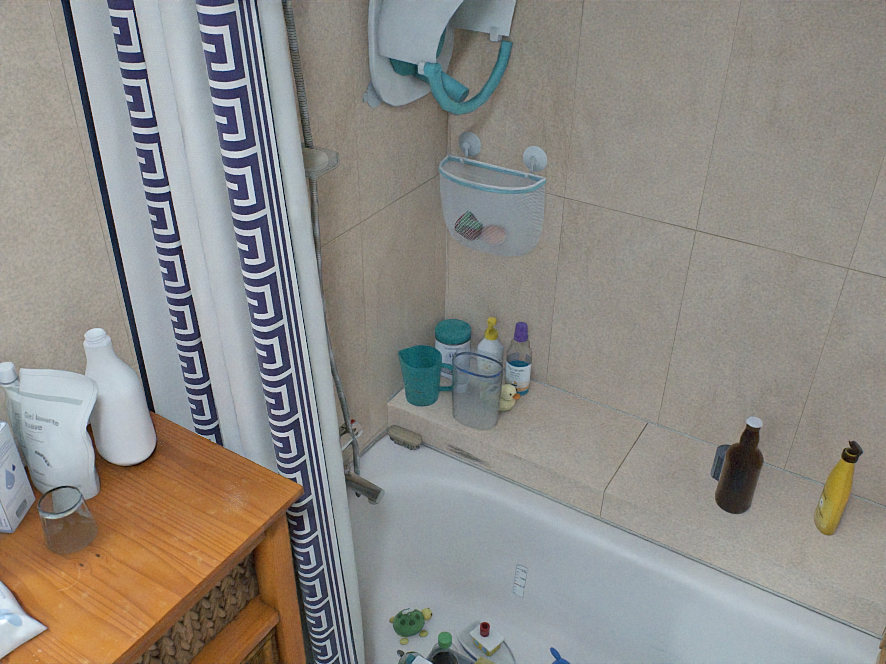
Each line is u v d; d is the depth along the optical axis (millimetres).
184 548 1050
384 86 1608
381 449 2053
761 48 1484
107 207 1142
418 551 2072
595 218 1831
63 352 1179
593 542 1820
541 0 1662
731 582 1714
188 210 1062
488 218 1838
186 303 1176
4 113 998
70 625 951
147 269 1219
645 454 1916
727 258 1708
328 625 1445
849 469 1628
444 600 2063
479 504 1949
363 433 2019
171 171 1036
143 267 1212
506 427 1994
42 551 1043
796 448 1830
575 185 1819
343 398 1728
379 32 1534
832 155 1504
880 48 1383
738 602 1679
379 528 2016
